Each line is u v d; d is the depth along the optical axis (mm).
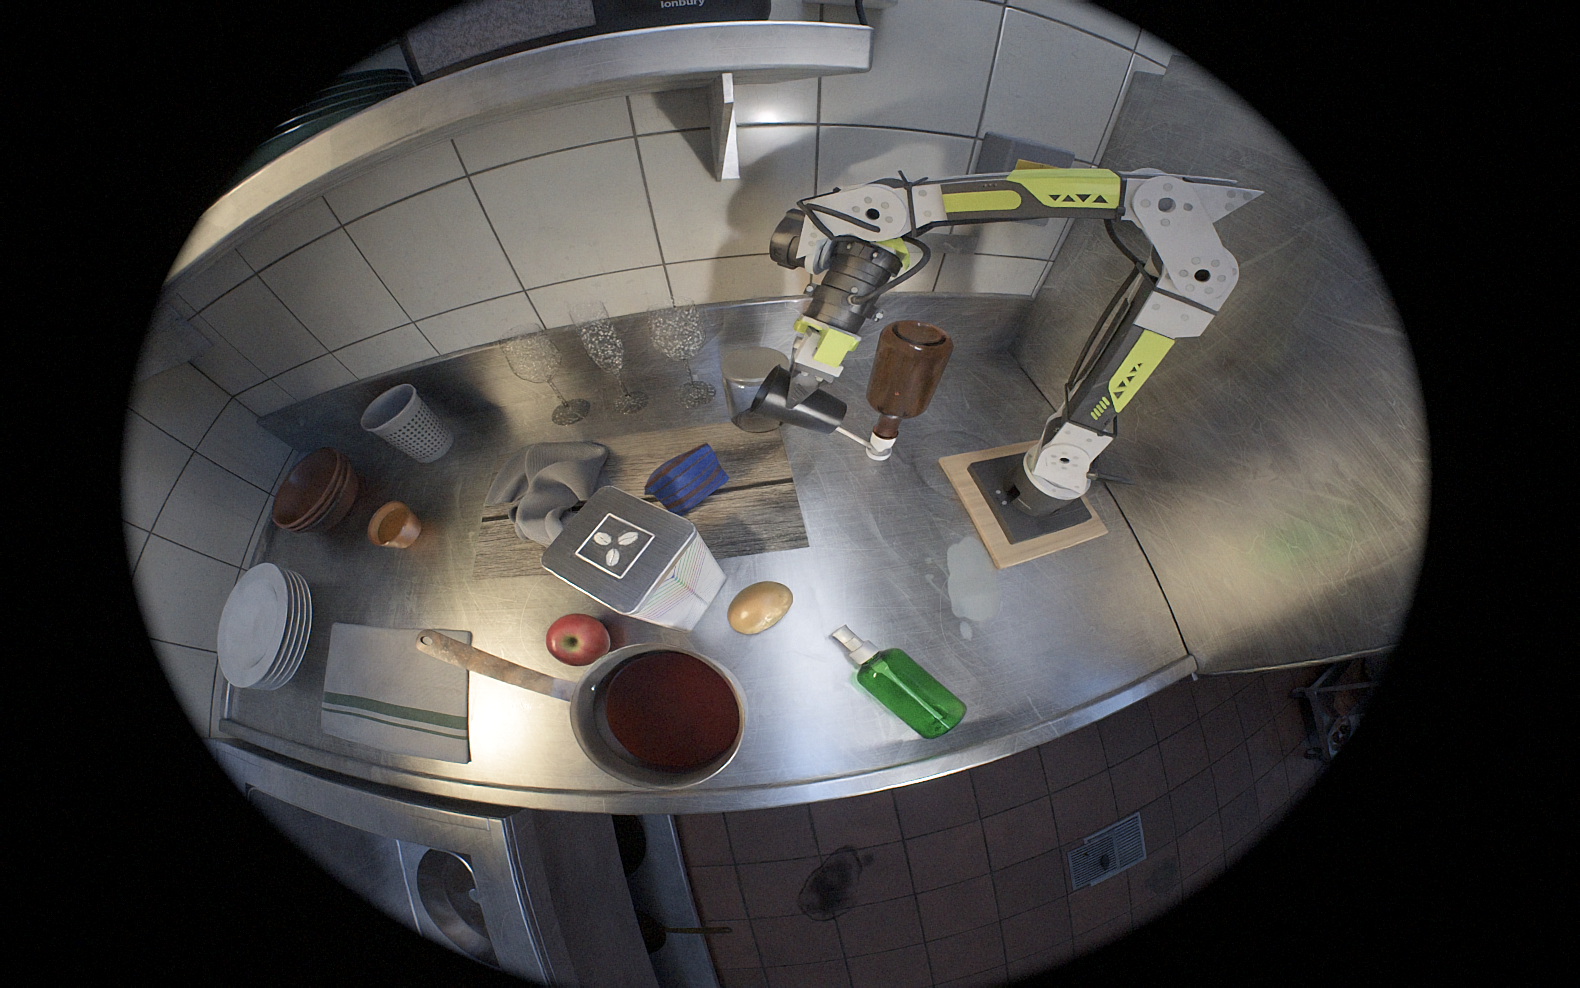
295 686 333
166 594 243
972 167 378
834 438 587
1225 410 310
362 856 292
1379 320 116
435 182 288
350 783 263
